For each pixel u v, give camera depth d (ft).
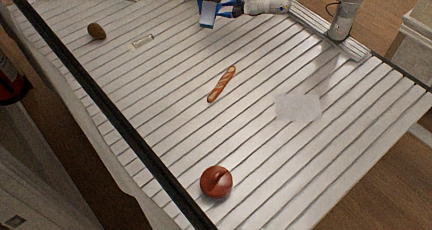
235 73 5.256
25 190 3.448
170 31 5.767
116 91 5.026
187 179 4.256
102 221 6.888
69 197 5.667
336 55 5.533
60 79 1.984
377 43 9.868
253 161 4.408
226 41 5.650
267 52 5.519
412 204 7.179
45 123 8.183
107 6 6.105
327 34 5.603
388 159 7.761
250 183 4.237
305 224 3.963
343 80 5.254
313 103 4.947
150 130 4.653
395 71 5.319
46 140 7.922
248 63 5.378
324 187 4.222
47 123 8.184
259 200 4.115
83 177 7.415
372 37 10.007
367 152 4.508
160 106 4.883
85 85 1.740
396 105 4.949
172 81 5.149
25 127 6.491
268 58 5.444
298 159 4.434
